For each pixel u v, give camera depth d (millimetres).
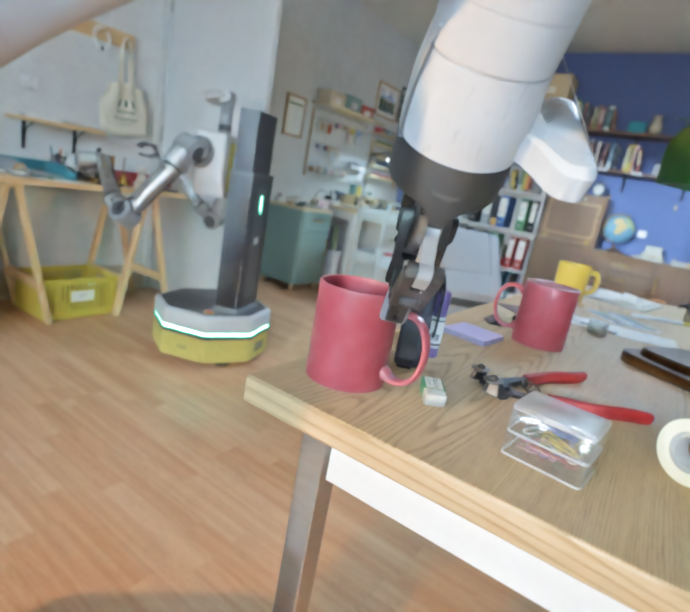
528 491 345
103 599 1013
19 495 1257
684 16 3458
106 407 1757
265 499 1423
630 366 733
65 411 1682
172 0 2927
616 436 467
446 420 435
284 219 3996
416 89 264
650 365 701
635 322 1128
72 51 2575
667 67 4183
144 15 2824
